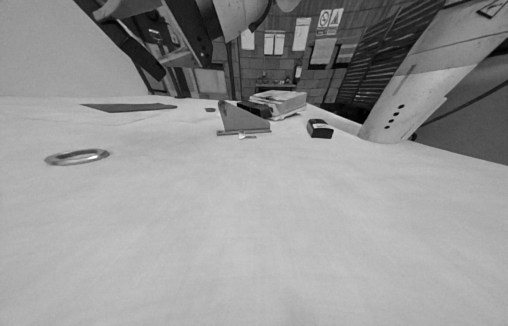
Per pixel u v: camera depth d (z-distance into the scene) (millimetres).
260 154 295
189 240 134
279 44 3133
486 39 256
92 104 581
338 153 306
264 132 422
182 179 214
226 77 2334
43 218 162
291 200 180
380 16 3096
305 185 208
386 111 329
